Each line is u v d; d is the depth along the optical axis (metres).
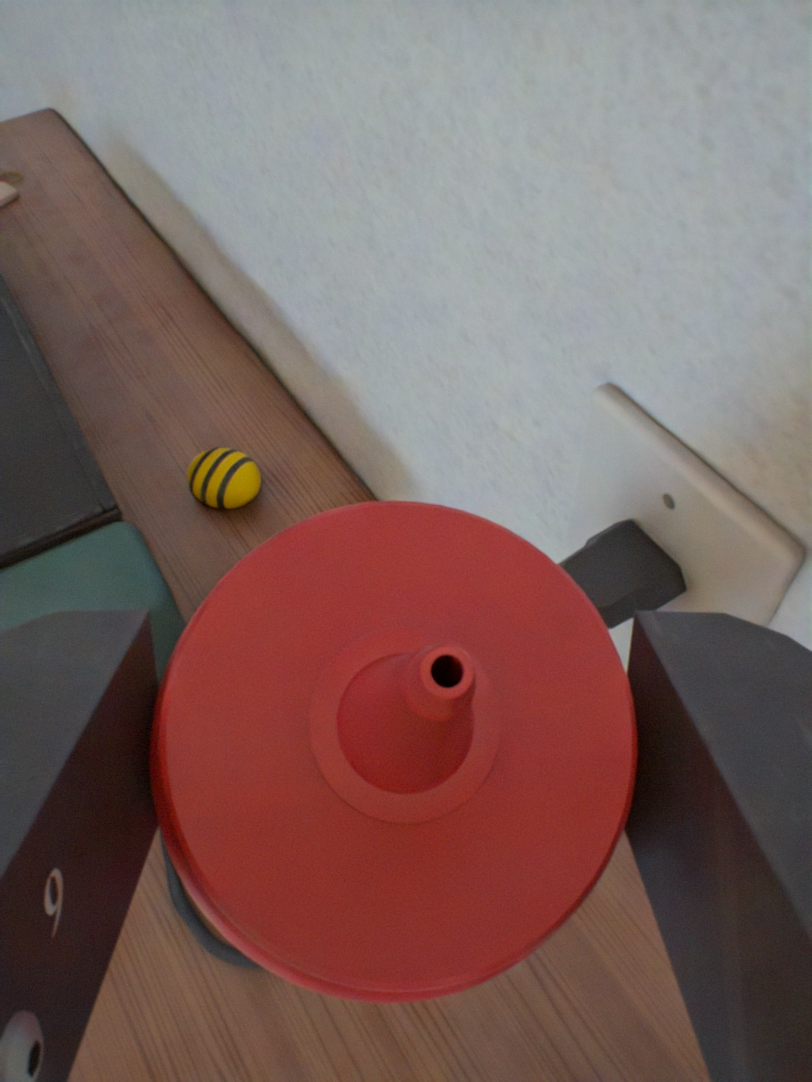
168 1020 0.374
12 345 0.517
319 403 0.577
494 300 0.327
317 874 0.076
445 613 0.084
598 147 0.242
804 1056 0.056
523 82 0.257
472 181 0.304
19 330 0.518
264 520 0.544
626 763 0.081
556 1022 0.368
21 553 0.421
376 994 0.088
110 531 0.427
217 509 0.551
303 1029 0.370
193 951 0.391
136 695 0.091
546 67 0.246
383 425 0.491
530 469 0.363
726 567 0.264
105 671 0.084
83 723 0.076
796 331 0.212
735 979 0.068
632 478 0.285
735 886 0.068
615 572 0.282
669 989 0.374
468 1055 0.362
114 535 0.425
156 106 0.590
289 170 0.441
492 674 0.082
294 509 0.549
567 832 0.079
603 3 0.218
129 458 0.582
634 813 0.096
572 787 0.080
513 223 0.294
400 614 0.083
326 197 0.417
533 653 0.083
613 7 0.216
